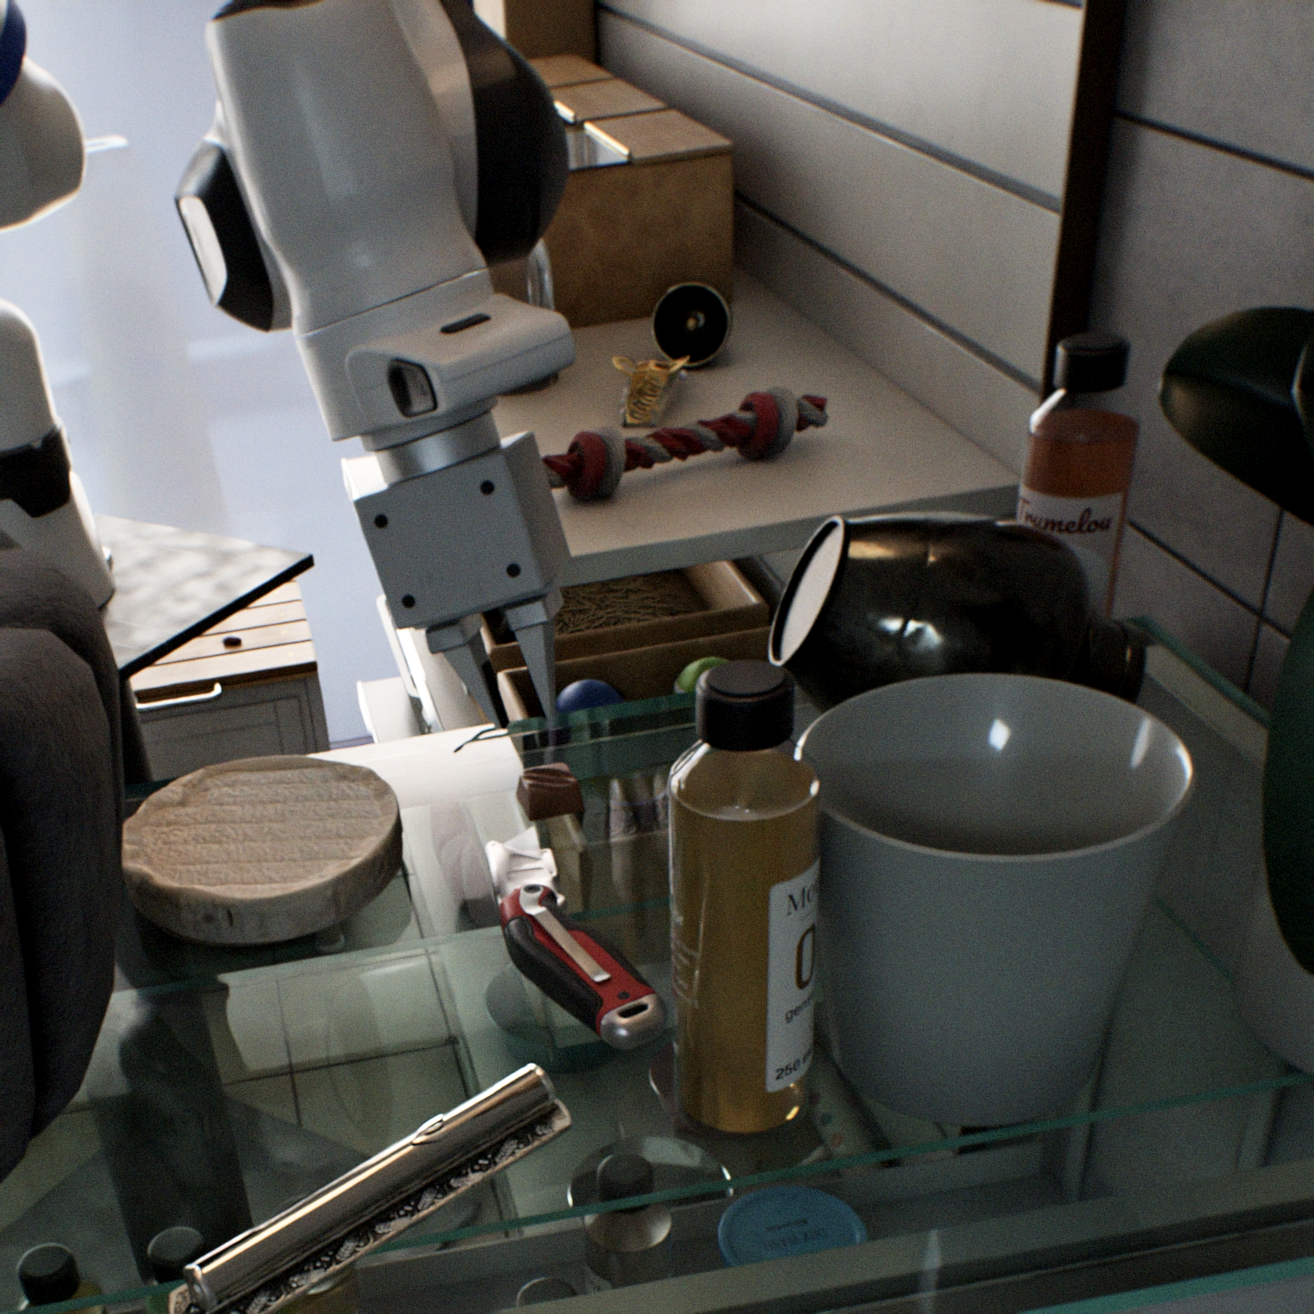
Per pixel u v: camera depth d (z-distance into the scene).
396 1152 0.603
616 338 1.351
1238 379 0.556
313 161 0.682
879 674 0.735
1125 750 0.597
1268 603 0.842
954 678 0.623
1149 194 0.882
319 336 0.718
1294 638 0.519
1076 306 0.957
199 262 0.818
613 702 1.386
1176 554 0.916
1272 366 0.552
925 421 1.125
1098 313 0.952
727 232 1.358
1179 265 0.867
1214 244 0.834
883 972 0.578
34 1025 0.584
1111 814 0.609
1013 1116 0.605
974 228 1.034
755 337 1.314
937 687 0.625
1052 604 0.719
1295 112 0.758
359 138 0.679
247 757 2.128
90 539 1.389
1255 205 0.797
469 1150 0.615
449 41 0.788
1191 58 0.826
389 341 0.700
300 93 0.674
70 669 0.563
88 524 1.393
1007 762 0.633
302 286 0.716
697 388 1.230
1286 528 0.817
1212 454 0.547
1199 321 0.858
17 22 1.148
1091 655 0.746
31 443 1.306
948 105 1.039
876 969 0.580
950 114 1.039
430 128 0.695
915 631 0.723
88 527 1.391
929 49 1.051
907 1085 0.606
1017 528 0.741
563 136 0.798
